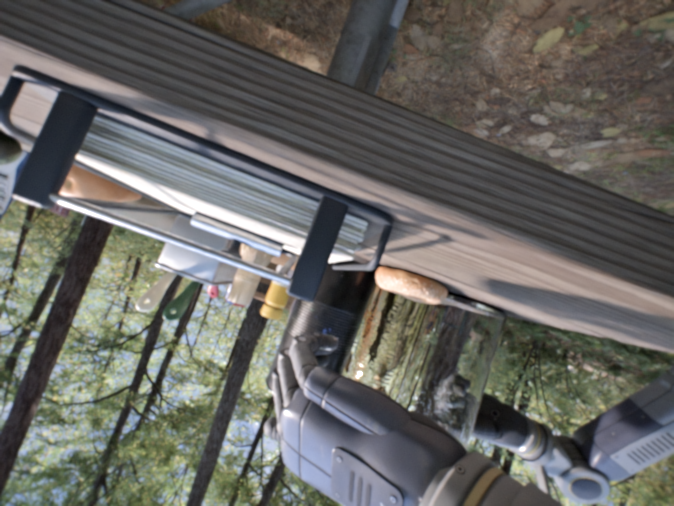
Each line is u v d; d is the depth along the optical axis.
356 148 0.104
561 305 0.191
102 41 0.100
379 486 0.127
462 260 0.166
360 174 0.104
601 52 0.681
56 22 0.099
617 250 0.110
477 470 0.117
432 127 0.107
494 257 0.136
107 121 0.127
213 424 6.752
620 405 0.407
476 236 0.116
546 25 0.665
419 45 0.832
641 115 0.798
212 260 0.369
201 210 0.184
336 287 0.334
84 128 0.115
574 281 0.128
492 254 0.132
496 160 0.108
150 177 0.129
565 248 0.108
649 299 0.115
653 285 0.110
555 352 9.246
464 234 0.119
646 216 0.111
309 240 0.122
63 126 0.111
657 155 0.910
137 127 0.124
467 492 0.111
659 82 0.699
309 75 0.105
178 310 0.340
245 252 0.340
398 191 0.105
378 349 0.480
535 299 0.203
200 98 0.101
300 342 0.196
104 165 0.128
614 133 0.887
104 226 7.046
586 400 9.141
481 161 0.108
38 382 6.583
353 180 0.106
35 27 0.098
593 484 0.390
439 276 0.261
